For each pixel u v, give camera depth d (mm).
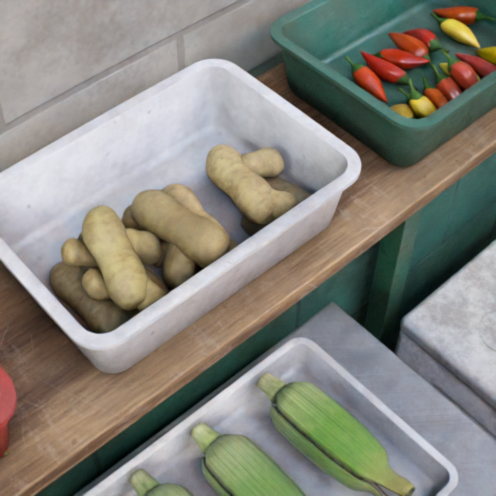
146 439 1342
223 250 649
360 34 905
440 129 779
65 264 689
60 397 649
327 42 876
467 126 827
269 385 1167
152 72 862
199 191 774
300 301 1426
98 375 661
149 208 670
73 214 755
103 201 766
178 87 769
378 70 859
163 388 656
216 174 727
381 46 904
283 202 708
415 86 865
